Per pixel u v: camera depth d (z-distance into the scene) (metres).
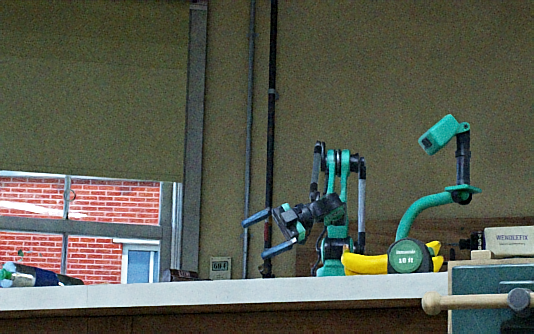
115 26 6.025
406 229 3.369
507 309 2.272
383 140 5.851
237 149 5.989
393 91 5.883
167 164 5.944
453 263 2.352
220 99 6.052
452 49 5.862
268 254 3.149
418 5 5.934
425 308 2.272
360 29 5.972
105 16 6.026
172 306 2.641
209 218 5.955
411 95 5.862
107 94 5.958
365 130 5.877
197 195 5.962
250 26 6.067
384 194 5.803
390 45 5.927
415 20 5.924
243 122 6.007
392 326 2.571
